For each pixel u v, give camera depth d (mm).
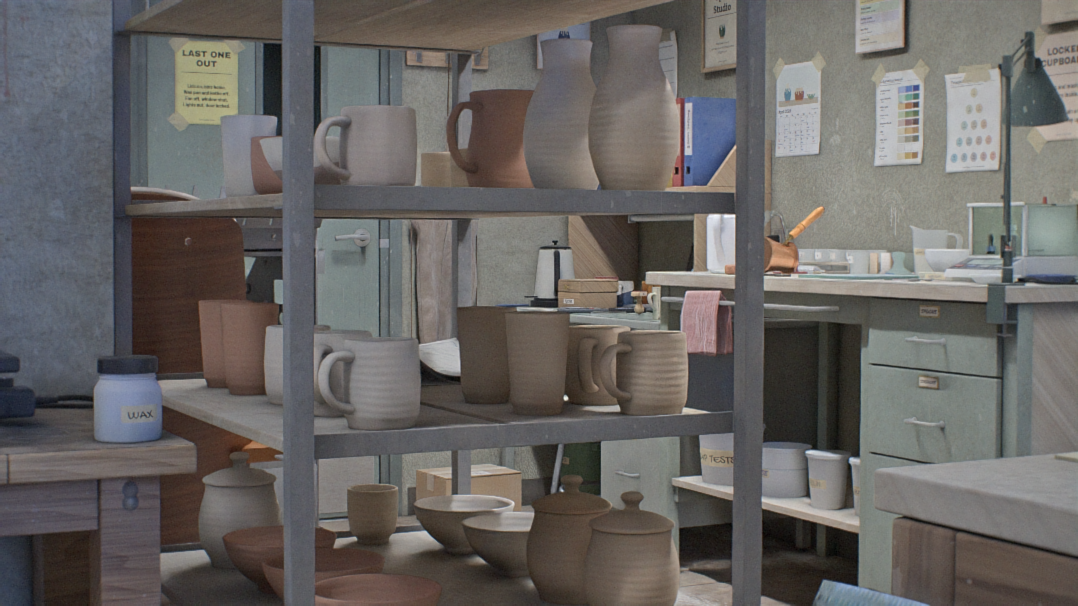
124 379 1690
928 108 4607
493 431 1682
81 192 2101
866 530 3889
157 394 1712
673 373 1835
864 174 4873
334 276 5591
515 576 2140
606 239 6020
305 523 1566
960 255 4044
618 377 1856
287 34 1548
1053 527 592
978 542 628
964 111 4472
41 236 2080
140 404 1692
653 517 1857
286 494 1570
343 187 1597
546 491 5996
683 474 4843
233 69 5399
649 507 4887
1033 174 4238
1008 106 3380
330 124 1678
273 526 2122
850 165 4933
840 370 4992
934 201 4591
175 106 5313
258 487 2180
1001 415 3493
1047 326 3477
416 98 5705
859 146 4892
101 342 2120
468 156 2119
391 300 5673
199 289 2505
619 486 5050
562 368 1852
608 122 1817
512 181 2091
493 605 1972
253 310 2053
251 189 2124
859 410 4911
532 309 5566
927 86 4610
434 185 2362
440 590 1743
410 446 1639
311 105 1554
